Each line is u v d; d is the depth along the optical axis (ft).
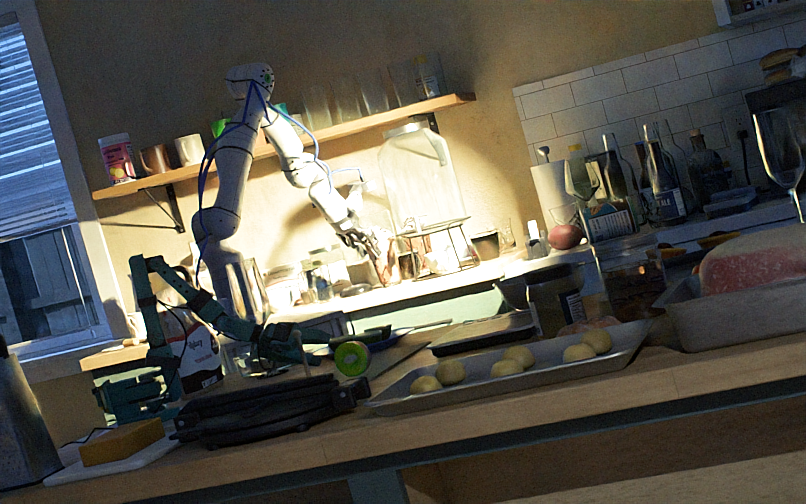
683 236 11.407
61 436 15.897
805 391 5.116
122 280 15.404
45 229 15.617
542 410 5.256
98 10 15.072
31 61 15.342
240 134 11.626
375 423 5.508
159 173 14.479
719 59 13.156
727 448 5.851
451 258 12.855
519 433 5.467
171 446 6.137
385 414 5.542
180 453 6.017
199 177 11.332
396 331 8.384
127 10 14.968
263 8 14.498
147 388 6.931
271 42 14.519
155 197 15.152
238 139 11.605
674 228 11.460
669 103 13.347
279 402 5.990
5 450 6.472
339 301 12.960
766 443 5.800
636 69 13.400
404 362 7.188
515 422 5.294
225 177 11.467
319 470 5.747
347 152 14.421
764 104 11.570
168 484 5.781
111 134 15.215
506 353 5.858
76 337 15.900
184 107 14.912
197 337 8.101
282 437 5.748
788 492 5.798
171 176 14.261
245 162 11.593
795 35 12.923
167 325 7.947
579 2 13.509
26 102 15.560
